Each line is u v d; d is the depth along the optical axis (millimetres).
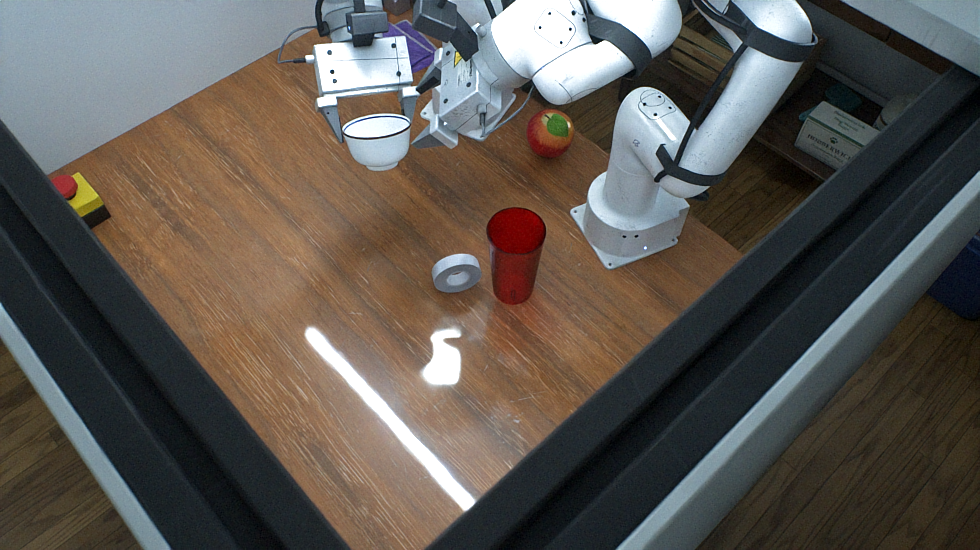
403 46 1009
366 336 1163
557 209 1297
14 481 1938
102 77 1290
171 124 1397
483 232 1270
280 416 1092
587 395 1113
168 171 1337
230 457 256
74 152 1340
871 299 291
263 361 1139
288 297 1200
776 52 856
